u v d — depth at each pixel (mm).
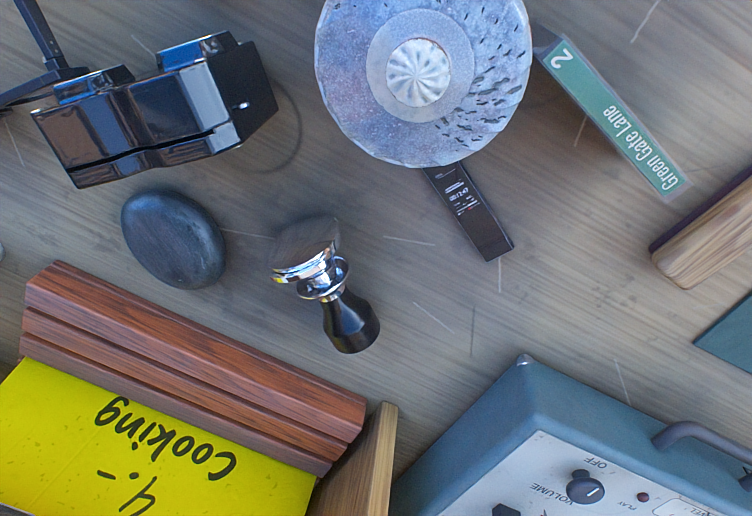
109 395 450
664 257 326
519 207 345
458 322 406
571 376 426
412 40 191
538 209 344
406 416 476
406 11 196
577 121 309
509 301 389
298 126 330
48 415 418
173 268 370
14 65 328
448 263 376
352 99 221
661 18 274
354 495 415
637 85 294
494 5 196
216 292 417
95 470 409
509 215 349
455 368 435
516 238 358
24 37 317
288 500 463
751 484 404
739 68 283
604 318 389
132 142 252
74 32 312
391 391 460
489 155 327
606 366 415
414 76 194
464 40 199
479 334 411
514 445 365
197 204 362
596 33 281
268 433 454
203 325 439
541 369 397
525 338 408
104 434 428
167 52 247
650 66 287
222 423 453
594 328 395
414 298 398
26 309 403
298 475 481
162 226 350
